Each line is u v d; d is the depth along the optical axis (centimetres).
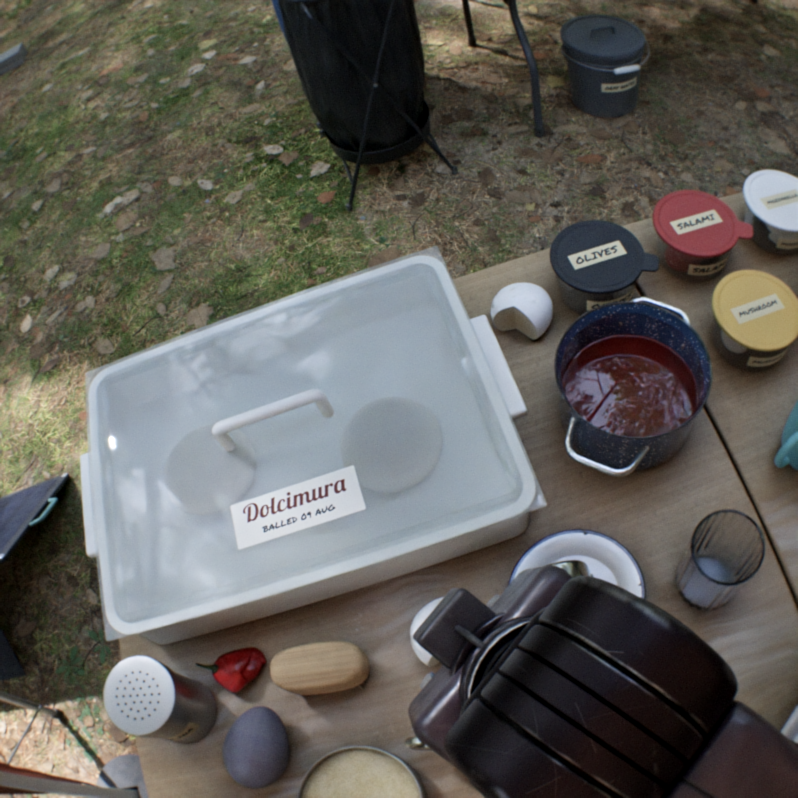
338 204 218.3
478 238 200.9
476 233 202.2
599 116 217.9
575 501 69.6
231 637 69.4
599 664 18.5
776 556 62.9
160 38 304.0
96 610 167.5
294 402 67.0
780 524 63.8
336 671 60.7
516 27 190.9
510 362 78.7
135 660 59.6
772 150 199.0
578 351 73.2
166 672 58.6
